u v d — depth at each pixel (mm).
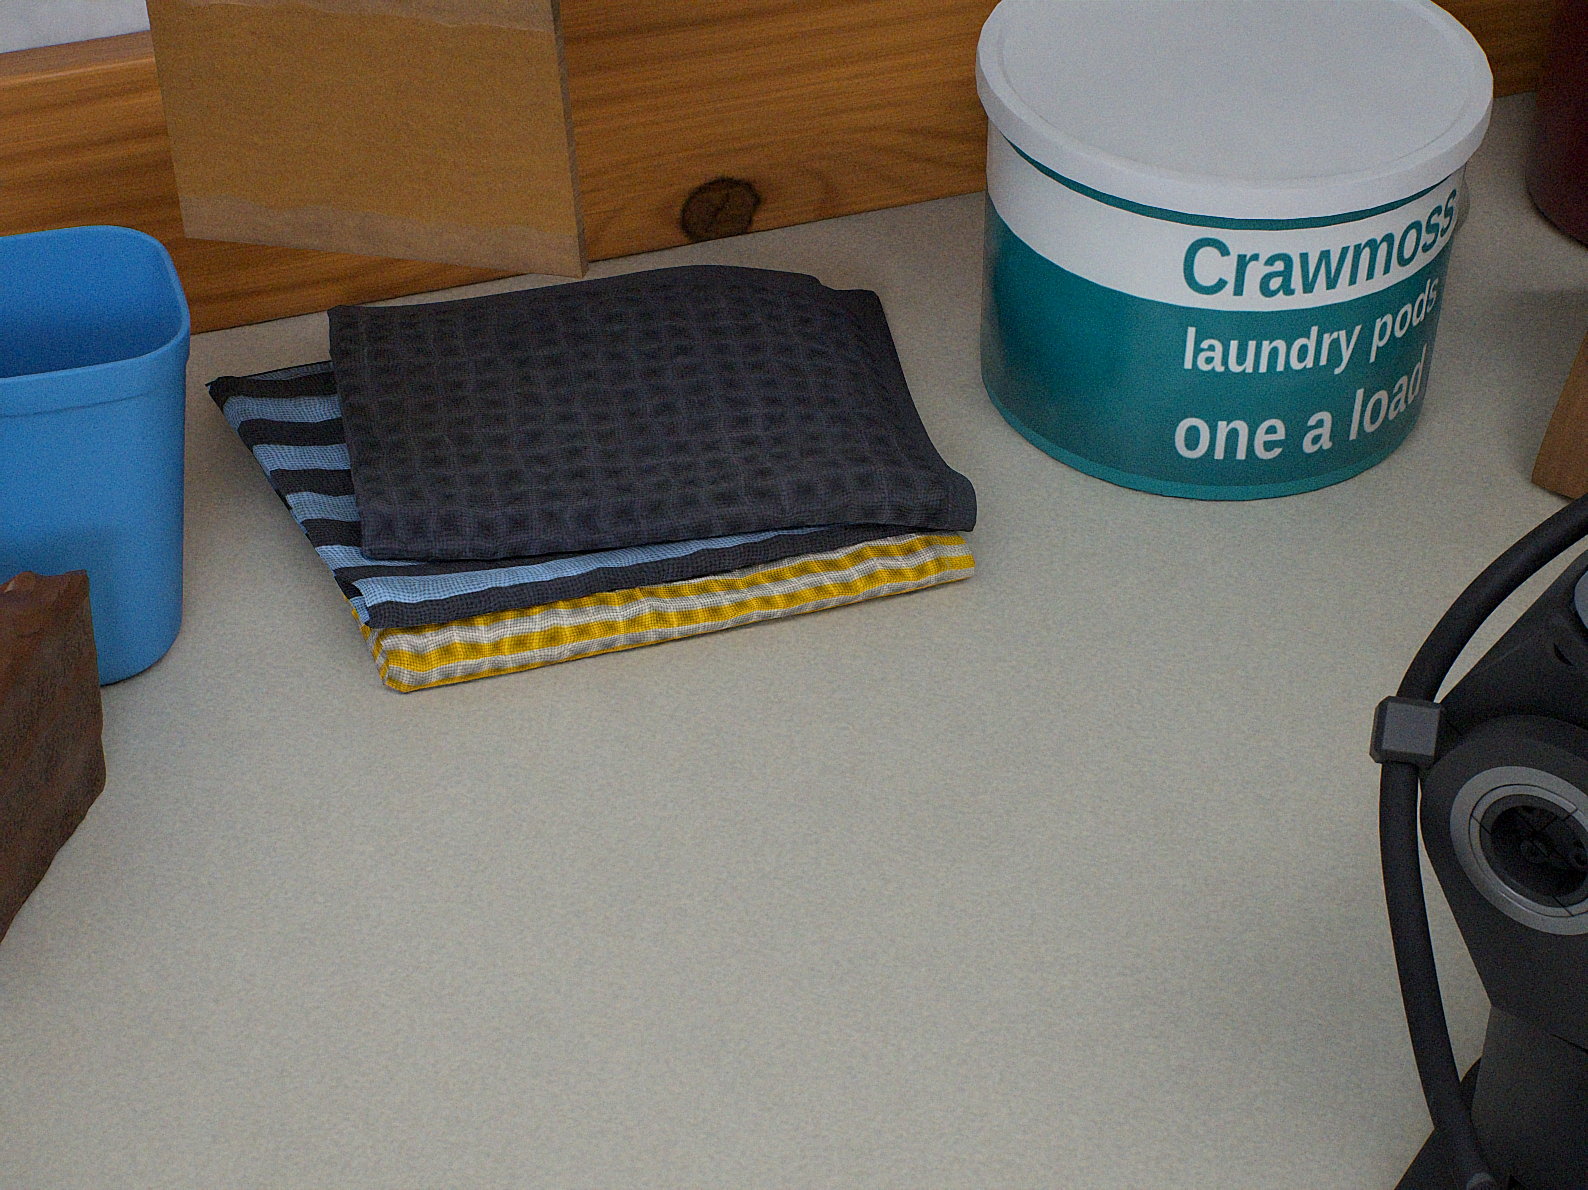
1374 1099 800
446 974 825
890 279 1068
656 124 1050
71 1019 810
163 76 802
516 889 849
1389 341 967
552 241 792
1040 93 956
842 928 841
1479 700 700
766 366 982
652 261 1073
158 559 886
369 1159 778
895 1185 776
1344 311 949
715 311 1003
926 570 937
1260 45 980
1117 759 892
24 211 991
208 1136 783
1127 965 833
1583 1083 722
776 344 992
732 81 1051
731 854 860
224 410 973
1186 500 981
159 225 1009
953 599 943
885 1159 782
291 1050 804
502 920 840
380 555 916
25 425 844
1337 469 984
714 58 1045
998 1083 801
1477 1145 703
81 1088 793
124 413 851
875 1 1054
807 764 888
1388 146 938
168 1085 795
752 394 970
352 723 896
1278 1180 780
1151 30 985
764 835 866
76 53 979
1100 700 911
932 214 1098
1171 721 905
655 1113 791
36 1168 774
